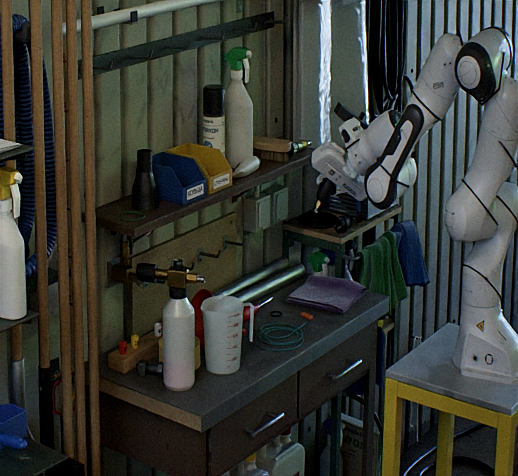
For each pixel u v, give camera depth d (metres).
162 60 3.570
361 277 3.990
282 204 4.018
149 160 3.376
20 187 3.076
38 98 2.861
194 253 3.752
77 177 2.985
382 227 4.657
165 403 3.222
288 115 4.095
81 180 3.368
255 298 3.805
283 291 3.896
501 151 3.158
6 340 3.221
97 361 3.113
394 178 3.323
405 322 4.889
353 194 3.603
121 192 3.500
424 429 5.139
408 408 5.008
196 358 3.384
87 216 3.042
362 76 4.190
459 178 5.123
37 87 2.856
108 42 3.389
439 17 4.835
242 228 3.954
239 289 3.849
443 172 5.006
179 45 3.608
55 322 3.351
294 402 3.511
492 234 3.262
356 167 3.488
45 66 3.218
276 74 4.011
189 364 3.261
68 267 3.000
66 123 3.224
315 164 3.540
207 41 3.706
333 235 3.997
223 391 3.261
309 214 4.169
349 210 4.149
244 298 3.765
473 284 3.280
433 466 4.865
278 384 3.436
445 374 3.305
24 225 3.047
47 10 3.201
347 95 4.149
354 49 4.147
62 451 3.367
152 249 3.600
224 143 3.658
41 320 2.955
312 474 4.470
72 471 2.993
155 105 3.570
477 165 3.209
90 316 3.087
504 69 3.170
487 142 3.173
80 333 3.055
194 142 3.724
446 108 3.271
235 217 3.892
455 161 5.085
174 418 3.208
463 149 5.124
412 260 4.153
